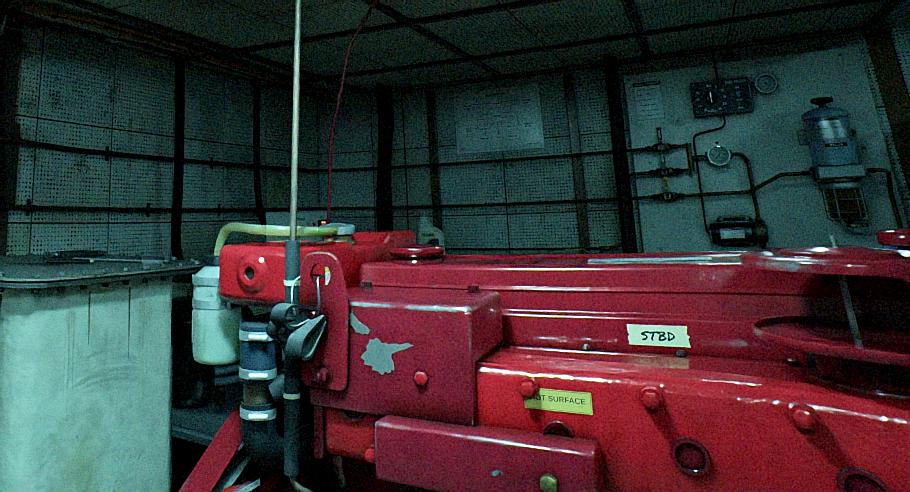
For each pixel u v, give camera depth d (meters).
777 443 0.529
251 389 0.849
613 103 2.356
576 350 0.761
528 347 0.795
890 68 2.003
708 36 2.180
